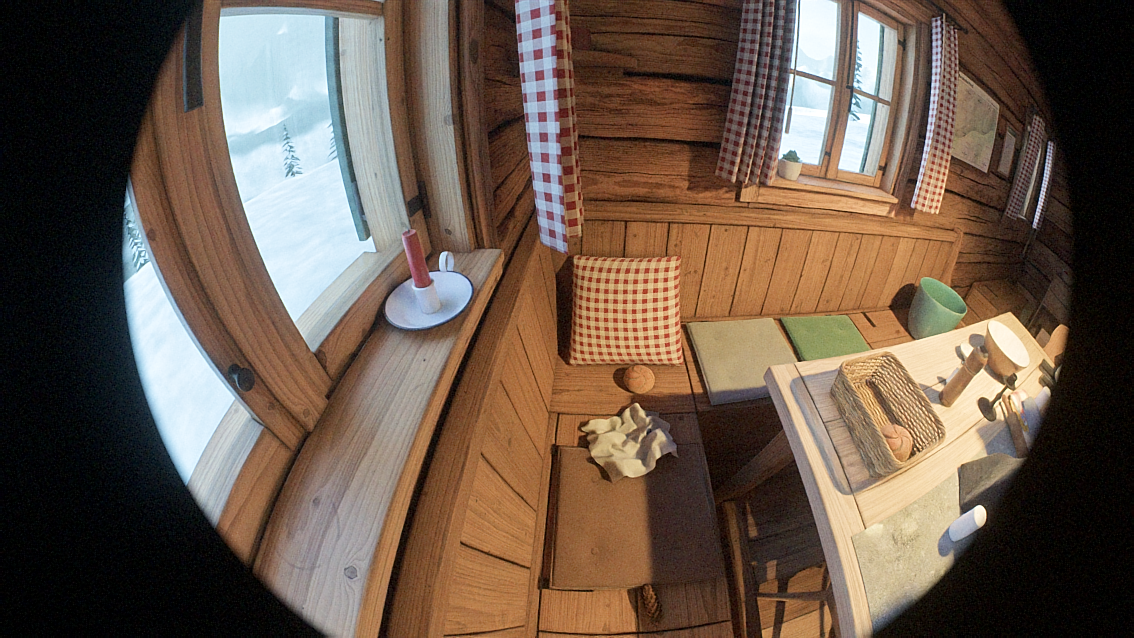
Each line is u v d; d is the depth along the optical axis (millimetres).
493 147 590
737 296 1160
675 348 970
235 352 126
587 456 688
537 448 666
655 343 960
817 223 1014
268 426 142
